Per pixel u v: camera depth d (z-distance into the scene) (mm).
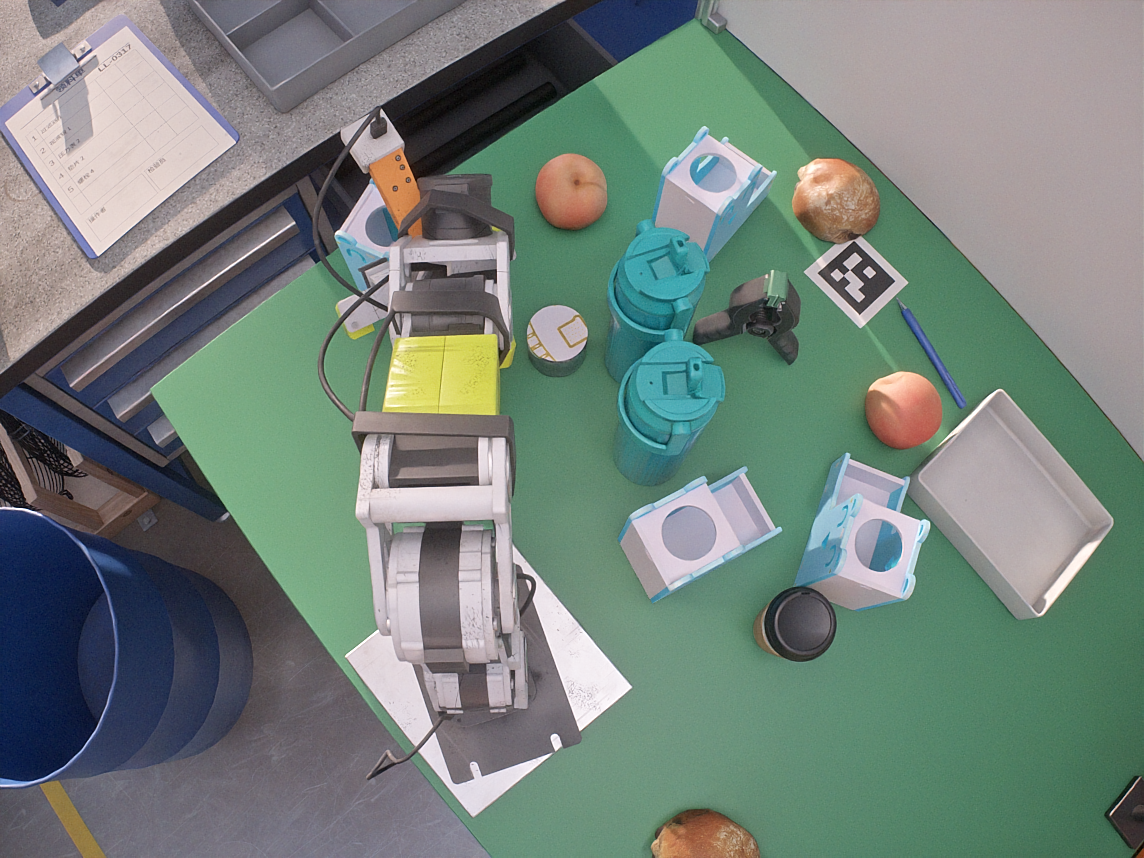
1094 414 899
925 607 830
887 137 933
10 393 933
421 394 501
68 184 926
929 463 829
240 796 1551
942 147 868
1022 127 753
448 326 565
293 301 909
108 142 944
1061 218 784
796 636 717
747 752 785
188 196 927
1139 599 835
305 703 1613
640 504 855
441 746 763
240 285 1132
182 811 1534
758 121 996
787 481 866
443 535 483
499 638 504
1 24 1013
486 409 493
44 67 960
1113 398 872
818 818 767
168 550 1691
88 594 1597
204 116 956
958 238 942
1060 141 723
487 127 1774
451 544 474
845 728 793
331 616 813
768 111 1001
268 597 1672
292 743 1588
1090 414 899
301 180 1041
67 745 1368
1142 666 813
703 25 1039
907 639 820
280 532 835
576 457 867
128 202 919
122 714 1091
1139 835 745
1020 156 780
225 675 1475
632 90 1003
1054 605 833
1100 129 672
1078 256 796
